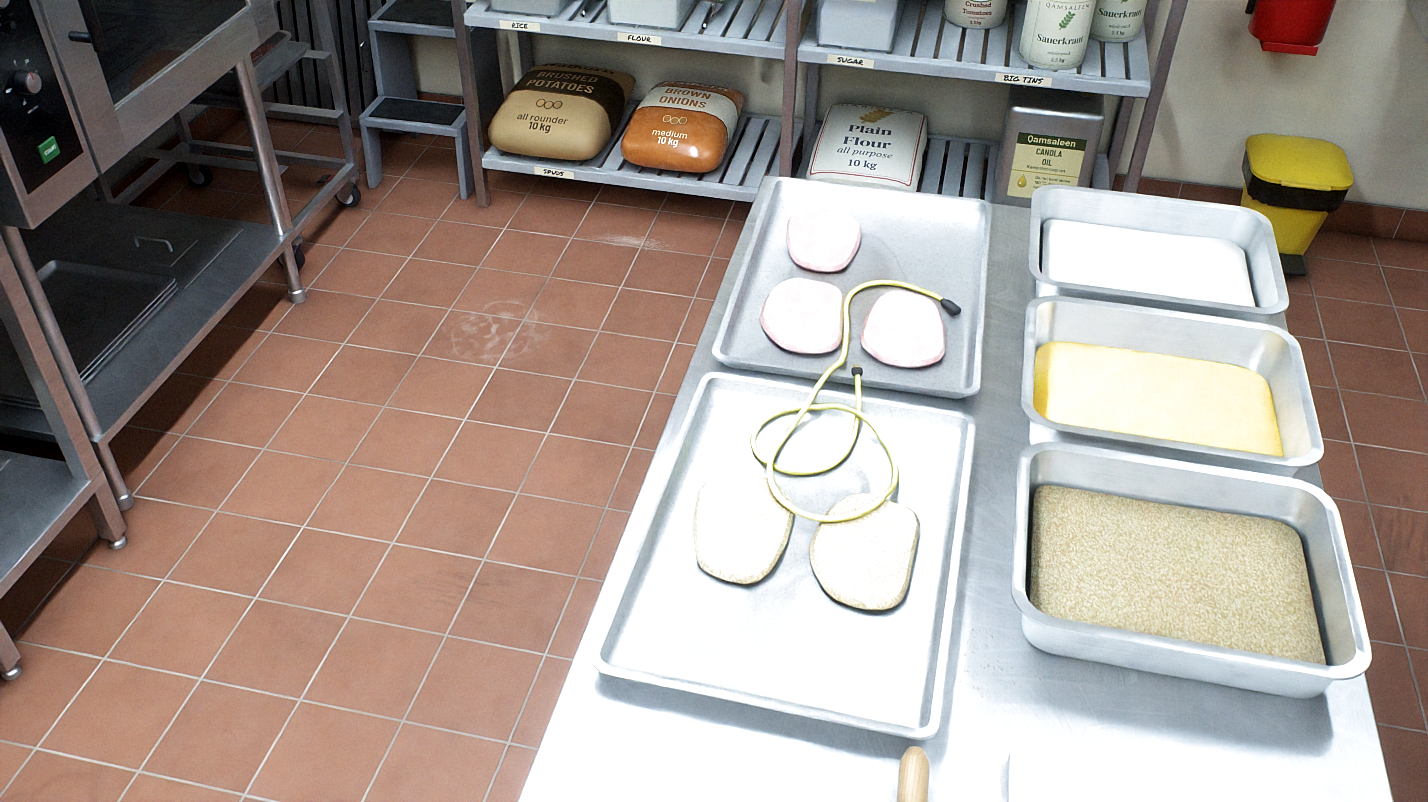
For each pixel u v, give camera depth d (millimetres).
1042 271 1661
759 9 3450
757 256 1701
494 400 2862
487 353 3000
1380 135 3283
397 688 2232
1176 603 1207
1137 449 1351
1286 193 3132
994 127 3515
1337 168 3128
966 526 1317
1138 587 1223
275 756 2120
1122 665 1167
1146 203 1726
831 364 1525
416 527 2544
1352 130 3291
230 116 3880
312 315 3112
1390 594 2434
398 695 2221
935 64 2954
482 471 2677
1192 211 1718
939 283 1665
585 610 2379
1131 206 1733
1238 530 1284
